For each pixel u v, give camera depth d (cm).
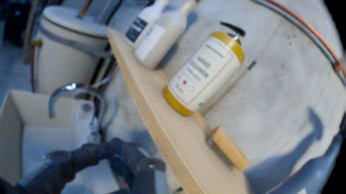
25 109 29.1
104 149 8.9
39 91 41.1
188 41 30.0
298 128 9.3
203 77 14.3
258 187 11.8
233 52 12.1
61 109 49.1
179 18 18.7
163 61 35.4
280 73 13.6
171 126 13.0
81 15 38.6
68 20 29.9
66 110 52.1
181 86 15.9
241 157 11.7
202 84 14.6
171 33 19.9
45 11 20.9
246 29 18.9
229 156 12.6
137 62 23.0
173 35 20.3
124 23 65.7
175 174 9.4
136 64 21.6
